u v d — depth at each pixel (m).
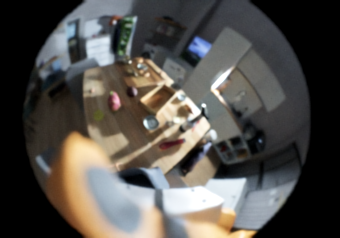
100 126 0.357
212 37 1.011
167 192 0.075
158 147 0.440
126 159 0.343
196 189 0.080
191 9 0.691
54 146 0.415
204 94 1.426
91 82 0.439
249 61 0.632
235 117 1.166
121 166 0.315
